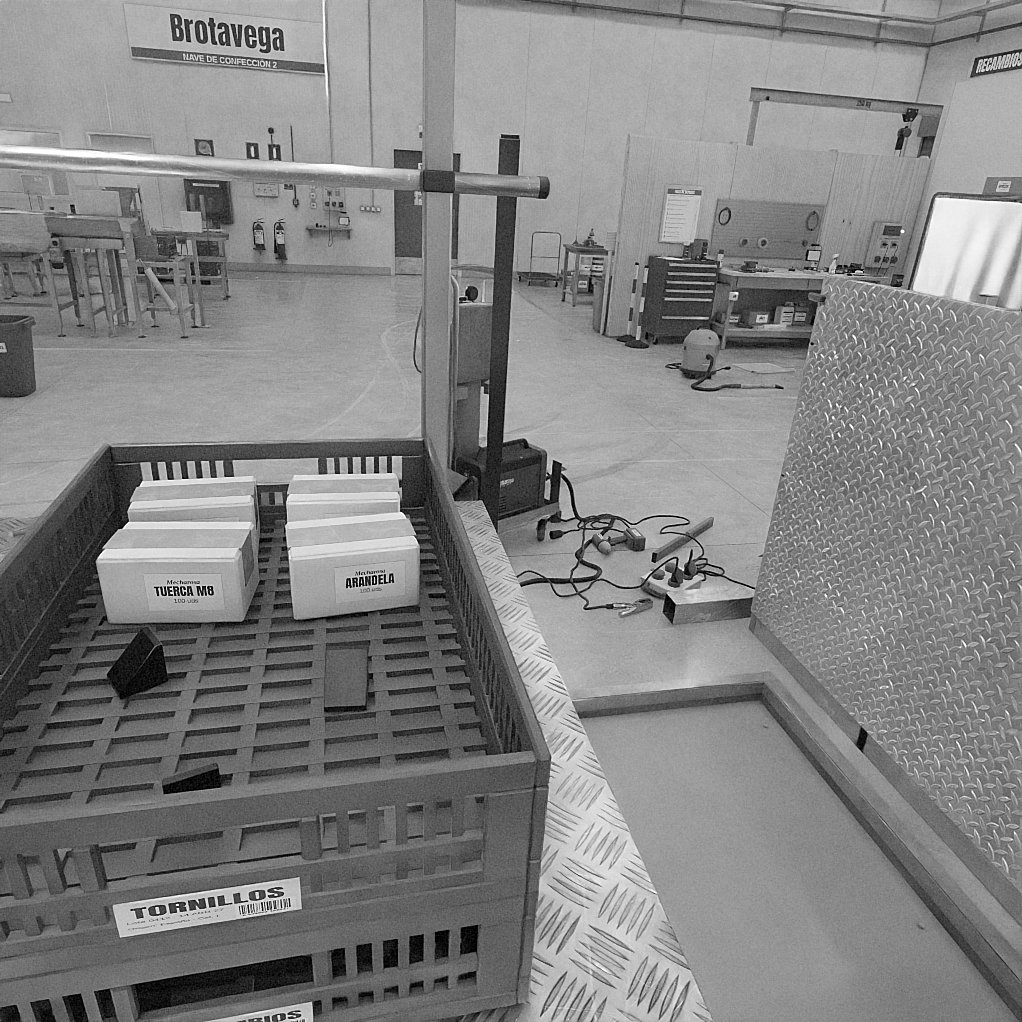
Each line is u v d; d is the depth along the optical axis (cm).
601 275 1369.8
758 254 871.1
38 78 1122.5
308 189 1262.9
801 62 1348.4
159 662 62.4
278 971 52.7
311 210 1277.3
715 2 1277.3
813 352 244.1
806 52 1343.1
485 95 1261.1
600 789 71.7
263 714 61.5
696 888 189.2
